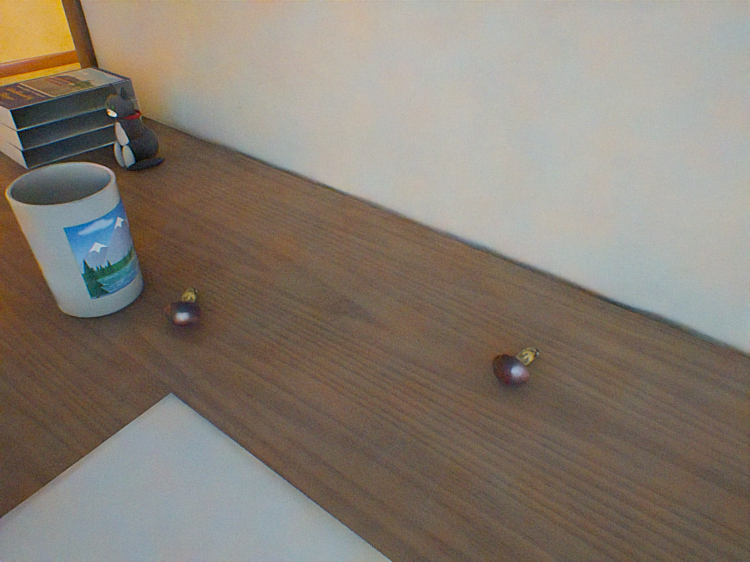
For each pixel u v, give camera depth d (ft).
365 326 1.714
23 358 1.537
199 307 1.633
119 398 1.436
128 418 1.384
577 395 1.517
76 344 1.592
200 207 2.284
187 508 1.194
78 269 1.557
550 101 1.726
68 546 1.115
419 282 1.919
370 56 2.057
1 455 1.281
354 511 1.206
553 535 1.182
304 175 2.628
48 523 1.152
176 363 1.548
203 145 2.812
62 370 1.507
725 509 1.251
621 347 1.688
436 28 1.839
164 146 2.780
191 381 1.495
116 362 1.541
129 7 2.812
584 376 1.578
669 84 1.503
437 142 2.065
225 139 2.872
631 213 1.746
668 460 1.354
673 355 1.668
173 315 1.594
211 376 1.513
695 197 1.606
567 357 1.640
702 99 1.473
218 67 2.620
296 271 1.939
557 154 1.799
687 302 1.780
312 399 1.462
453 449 1.352
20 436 1.326
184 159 2.663
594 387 1.544
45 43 11.359
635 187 1.698
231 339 1.638
